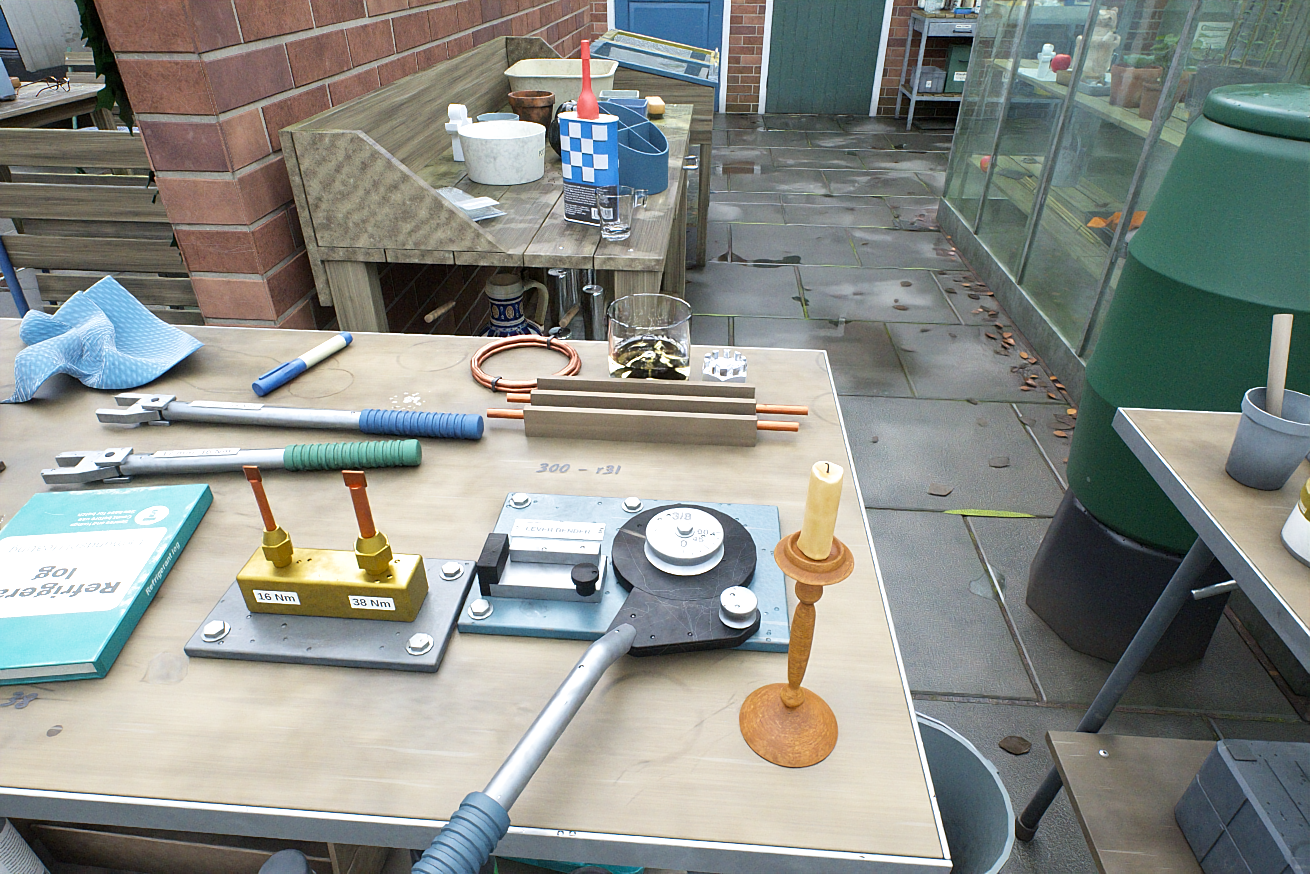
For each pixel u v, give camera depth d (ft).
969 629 5.515
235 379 2.722
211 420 2.439
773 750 1.469
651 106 6.645
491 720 1.542
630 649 1.622
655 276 3.878
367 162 3.648
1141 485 4.595
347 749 1.484
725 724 1.538
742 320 9.979
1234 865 2.931
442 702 1.577
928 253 12.186
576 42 11.758
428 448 2.363
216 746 1.488
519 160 4.830
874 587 1.868
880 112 21.749
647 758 1.473
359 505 1.596
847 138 19.295
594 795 1.408
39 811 1.430
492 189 4.812
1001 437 7.660
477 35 6.959
